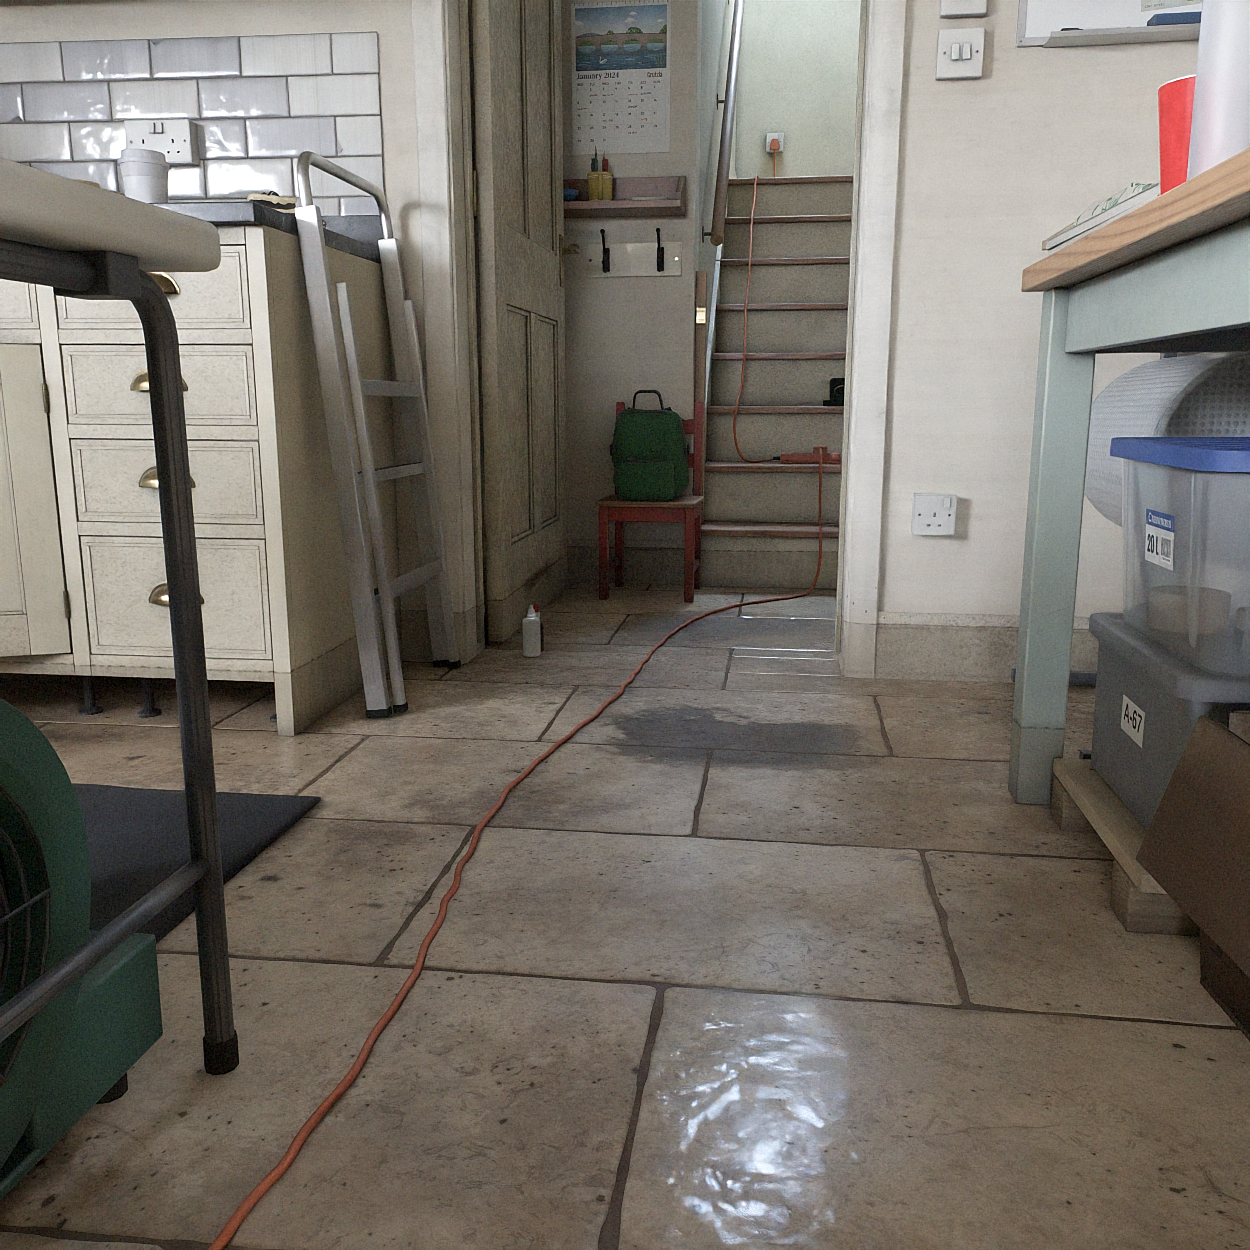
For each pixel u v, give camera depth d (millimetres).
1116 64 2207
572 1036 1093
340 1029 1106
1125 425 1949
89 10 2451
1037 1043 1084
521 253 2854
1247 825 997
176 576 940
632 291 3575
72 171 2516
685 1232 840
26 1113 852
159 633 2054
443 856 1520
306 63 2403
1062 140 2244
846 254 4704
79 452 2006
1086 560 2390
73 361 1977
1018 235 2287
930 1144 938
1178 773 1140
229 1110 983
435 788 1783
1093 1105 991
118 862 1489
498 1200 873
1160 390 1889
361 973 1213
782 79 5783
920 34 2242
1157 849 1135
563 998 1162
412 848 1547
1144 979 1205
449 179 2411
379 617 2474
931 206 2298
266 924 1326
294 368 2016
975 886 1429
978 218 2291
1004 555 2411
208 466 1980
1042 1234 840
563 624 3072
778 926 1319
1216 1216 861
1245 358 1738
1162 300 1176
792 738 2044
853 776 1841
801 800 1731
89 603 2061
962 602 2441
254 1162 917
